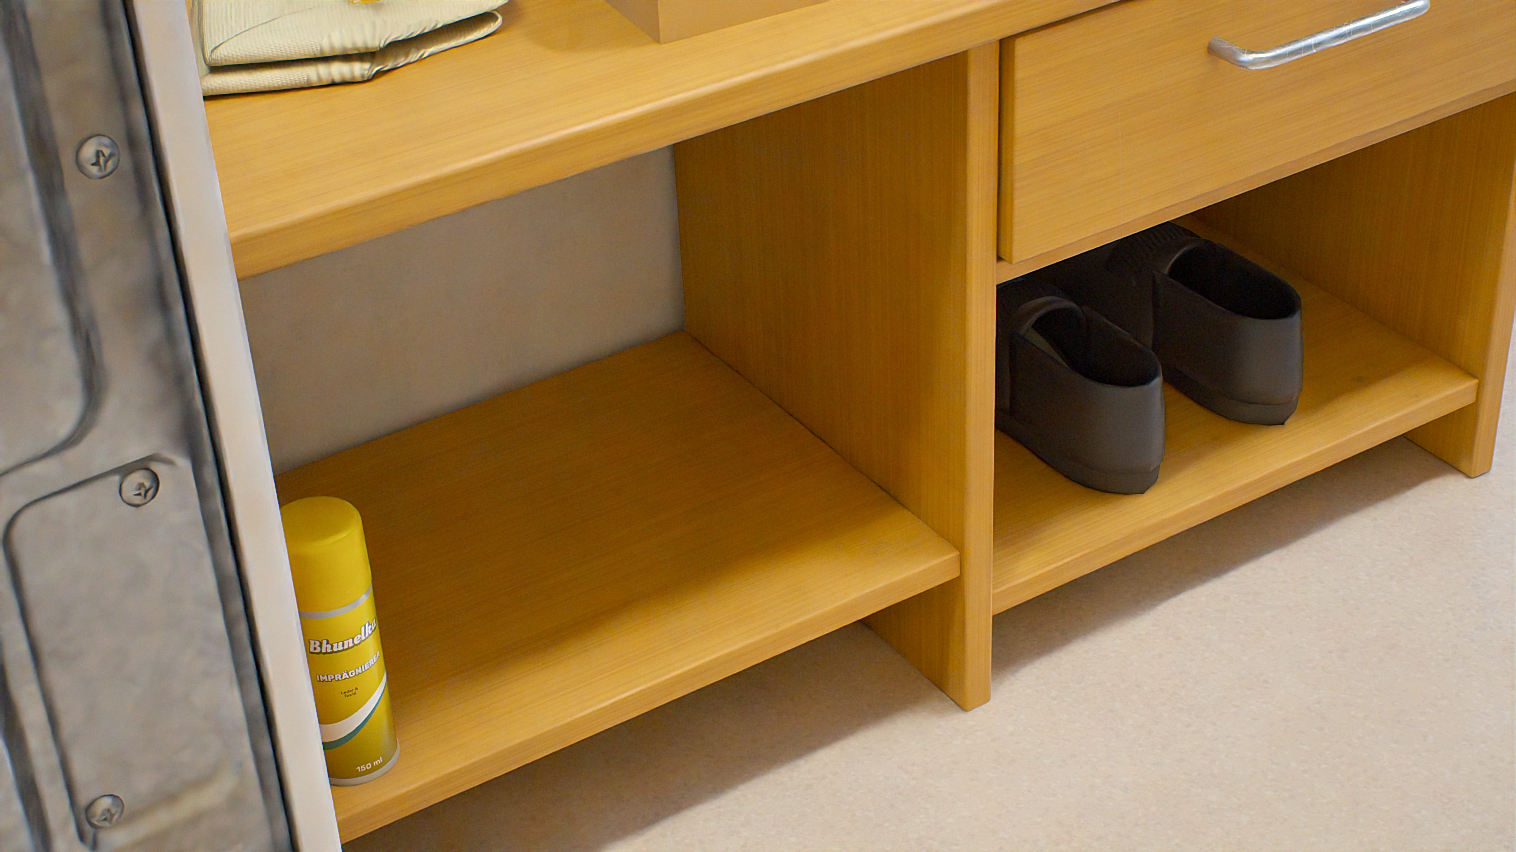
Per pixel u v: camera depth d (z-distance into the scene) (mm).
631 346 1624
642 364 1584
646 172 1566
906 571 1385
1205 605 1540
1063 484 1521
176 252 691
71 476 697
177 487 725
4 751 707
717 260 1544
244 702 771
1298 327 1534
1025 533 1480
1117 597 1551
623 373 1575
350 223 1060
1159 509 1495
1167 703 1462
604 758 1441
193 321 701
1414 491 1635
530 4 1221
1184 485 1515
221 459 727
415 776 1256
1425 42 1400
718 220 1525
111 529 720
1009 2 1210
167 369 701
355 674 1217
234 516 737
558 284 1568
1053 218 1299
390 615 1370
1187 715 1453
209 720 773
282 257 1049
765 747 1443
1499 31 1432
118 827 768
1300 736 1433
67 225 661
